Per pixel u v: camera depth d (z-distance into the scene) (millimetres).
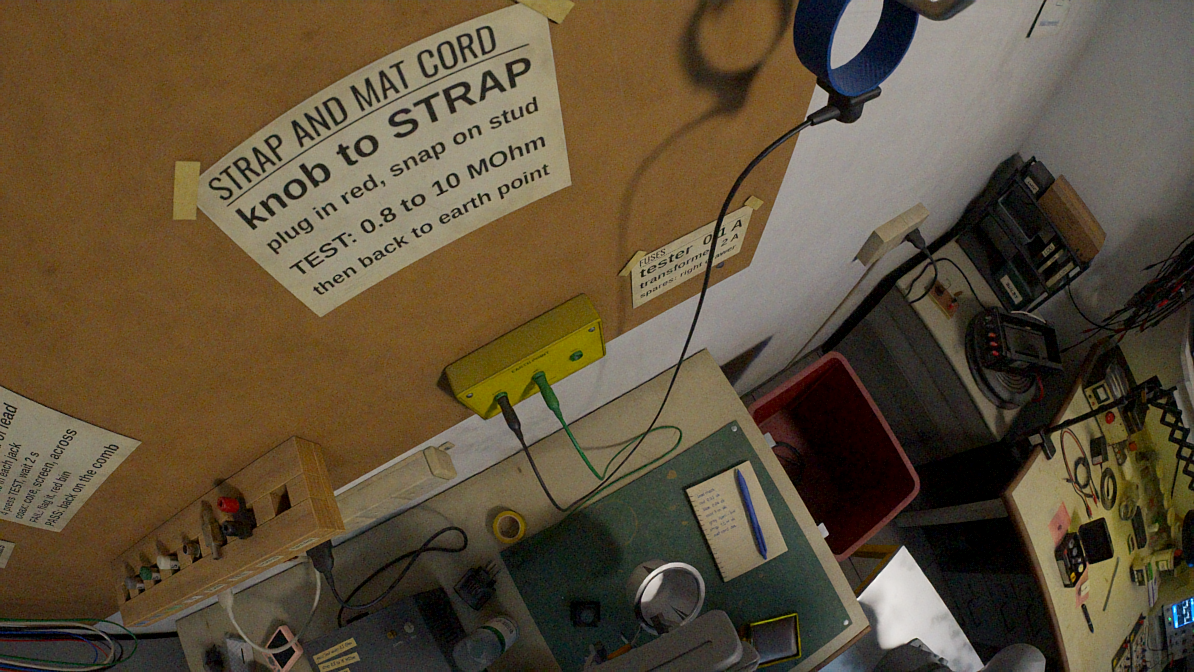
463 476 642
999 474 1313
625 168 231
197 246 128
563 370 366
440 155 165
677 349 633
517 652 555
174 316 142
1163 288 390
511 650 557
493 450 604
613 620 561
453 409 383
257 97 101
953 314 961
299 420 267
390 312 234
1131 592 445
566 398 569
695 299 502
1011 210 870
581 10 136
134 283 115
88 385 125
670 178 257
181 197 107
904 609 654
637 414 669
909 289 1000
